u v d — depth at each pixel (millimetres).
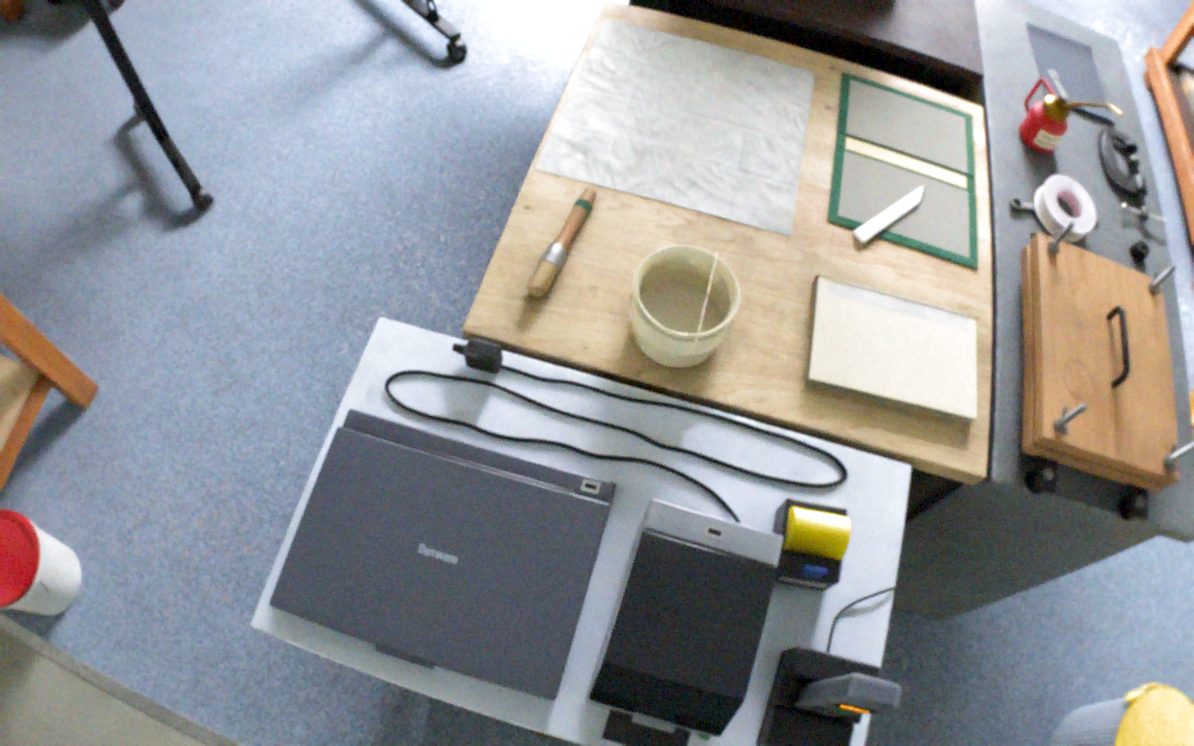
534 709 704
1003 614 1457
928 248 937
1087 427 755
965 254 935
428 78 2106
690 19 1127
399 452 788
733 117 1030
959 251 937
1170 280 933
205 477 1590
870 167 995
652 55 1082
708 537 678
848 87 1064
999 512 918
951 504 941
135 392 1677
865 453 818
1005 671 1403
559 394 848
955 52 1094
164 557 1510
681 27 1117
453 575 734
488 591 727
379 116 2041
